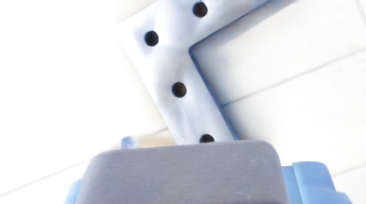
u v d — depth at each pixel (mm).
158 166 137
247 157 138
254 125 369
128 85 382
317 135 363
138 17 374
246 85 369
